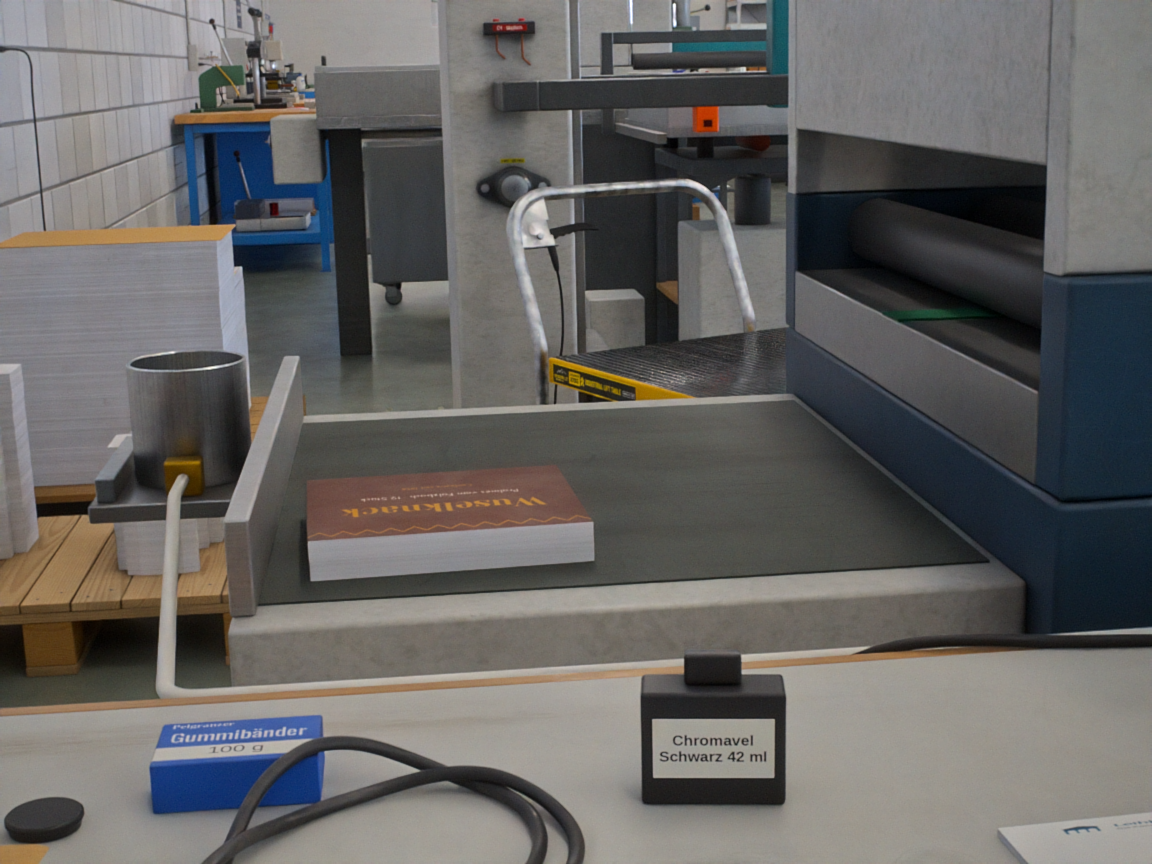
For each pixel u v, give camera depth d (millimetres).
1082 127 890
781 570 1005
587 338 3331
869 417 1301
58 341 3625
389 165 7191
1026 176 1531
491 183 2895
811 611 965
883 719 753
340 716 771
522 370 2986
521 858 628
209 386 1328
